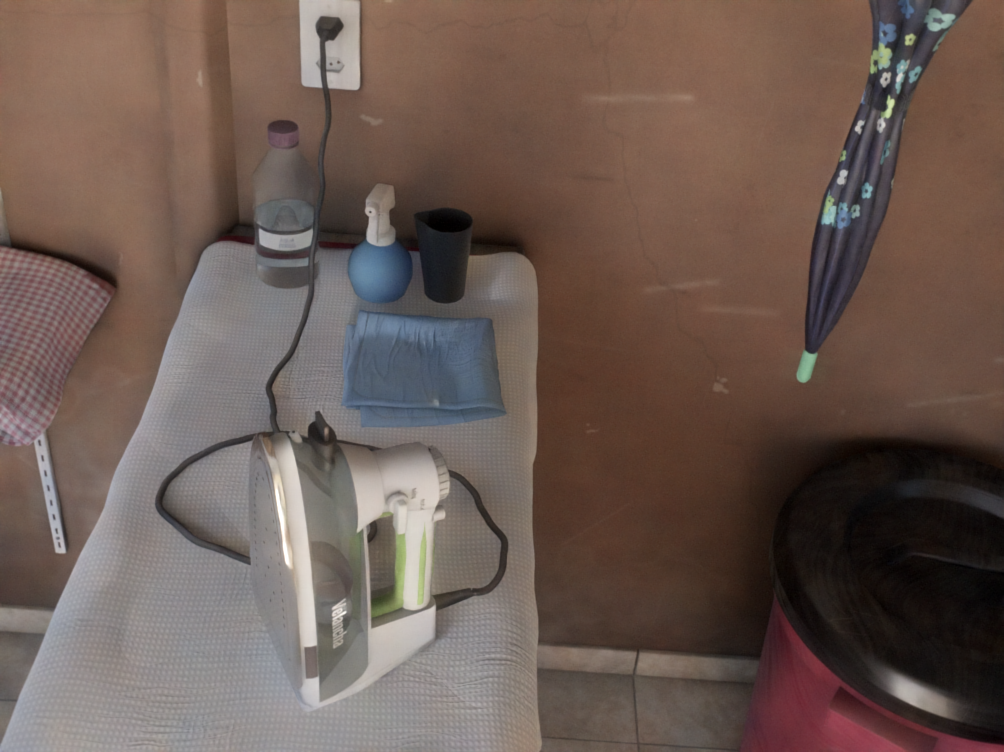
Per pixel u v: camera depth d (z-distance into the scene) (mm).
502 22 1550
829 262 1342
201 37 1543
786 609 1666
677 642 2218
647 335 1825
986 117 1606
